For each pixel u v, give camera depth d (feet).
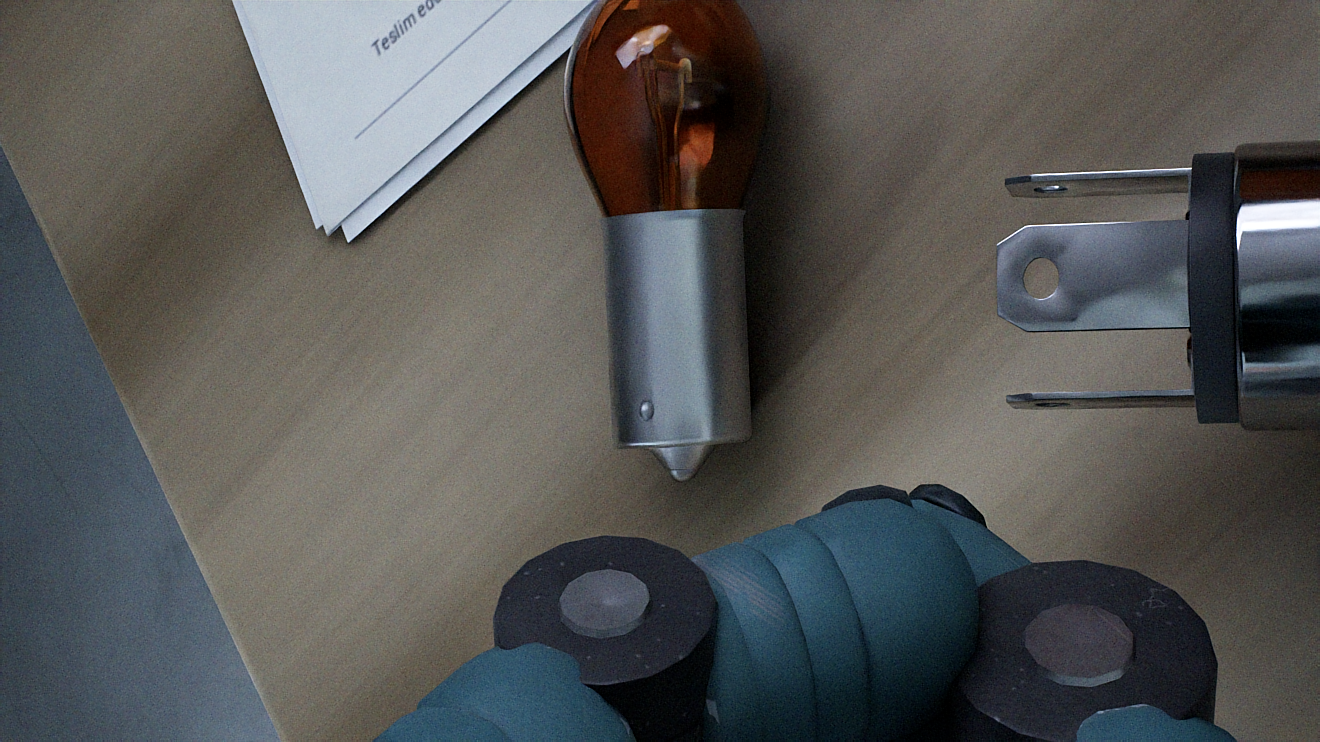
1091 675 0.636
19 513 2.026
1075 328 0.779
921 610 0.631
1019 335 0.917
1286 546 0.864
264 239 1.088
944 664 0.636
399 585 1.041
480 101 1.035
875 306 0.946
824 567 0.629
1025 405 0.810
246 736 1.900
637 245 0.930
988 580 0.671
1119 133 0.904
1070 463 0.904
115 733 1.961
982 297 0.925
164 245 1.115
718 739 0.615
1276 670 0.862
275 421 1.078
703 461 0.949
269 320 1.084
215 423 1.094
